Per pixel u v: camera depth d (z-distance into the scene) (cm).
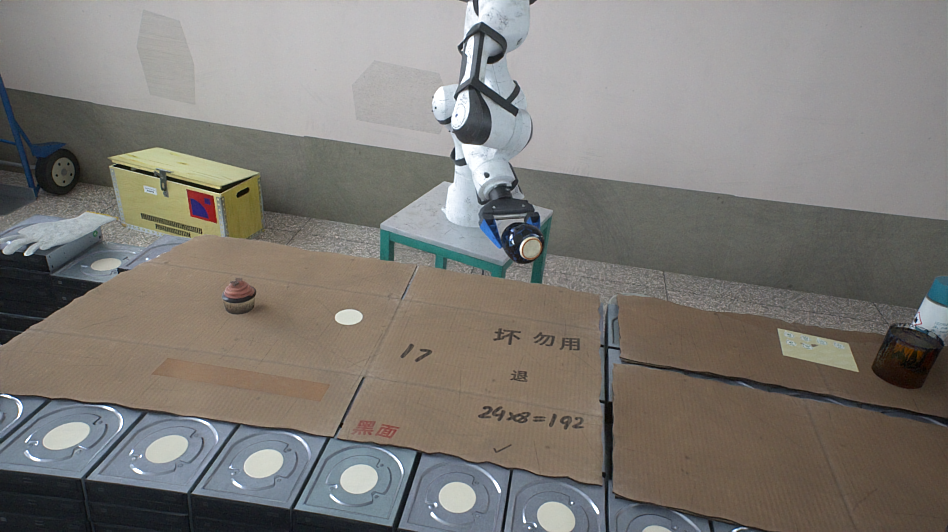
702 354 140.0
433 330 139.8
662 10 311.9
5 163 389.9
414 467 111.8
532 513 103.2
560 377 130.2
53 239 159.7
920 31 302.5
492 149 146.4
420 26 332.2
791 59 313.6
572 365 133.8
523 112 143.6
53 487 105.1
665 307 154.4
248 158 381.6
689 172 344.3
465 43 144.7
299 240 368.8
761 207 346.7
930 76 309.7
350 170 374.4
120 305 140.0
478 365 131.3
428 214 198.0
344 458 109.7
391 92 349.9
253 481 104.6
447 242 183.8
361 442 112.2
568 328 144.7
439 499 103.8
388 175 371.9
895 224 341.0
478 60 139.7
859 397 133.1
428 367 129.4
